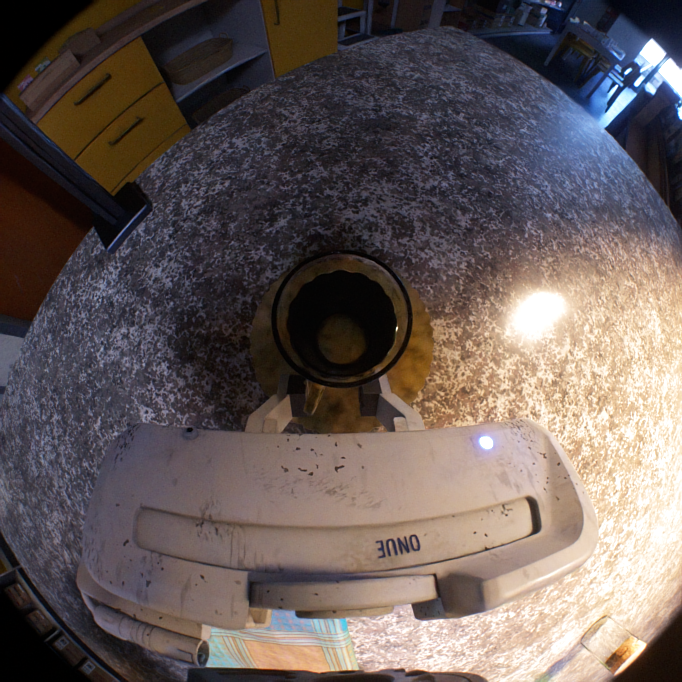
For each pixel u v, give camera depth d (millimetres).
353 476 87
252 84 1095
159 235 196
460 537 70
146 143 768
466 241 202
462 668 145
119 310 187
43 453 163
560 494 73
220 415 180
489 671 142
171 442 90
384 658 150
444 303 195
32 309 335
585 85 1624
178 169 206
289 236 198
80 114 422
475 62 251
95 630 124
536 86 252
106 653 114
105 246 182
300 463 90
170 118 762
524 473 86
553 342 194
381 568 63
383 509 77
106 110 501
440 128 220
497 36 1633
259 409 120
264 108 219
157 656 131
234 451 91
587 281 204
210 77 742
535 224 209
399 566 63
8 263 293
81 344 181
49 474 160
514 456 92
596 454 182
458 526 73
